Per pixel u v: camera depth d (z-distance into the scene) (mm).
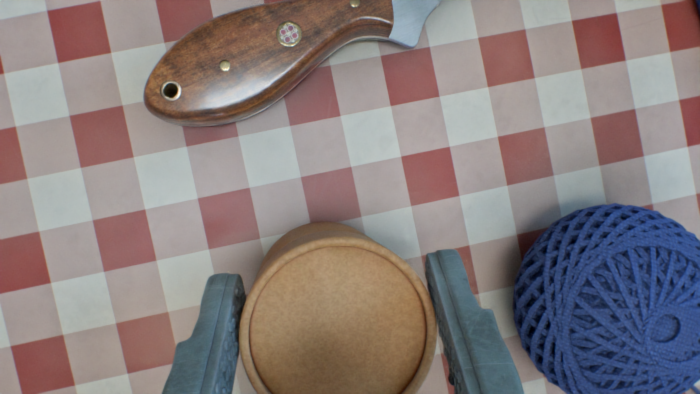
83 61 264
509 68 283
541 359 248
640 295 215
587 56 287
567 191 287
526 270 247
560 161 286
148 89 244
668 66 291
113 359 268
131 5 265
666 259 220
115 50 265
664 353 215
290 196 274
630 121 289
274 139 273
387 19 250
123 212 267
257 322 186
